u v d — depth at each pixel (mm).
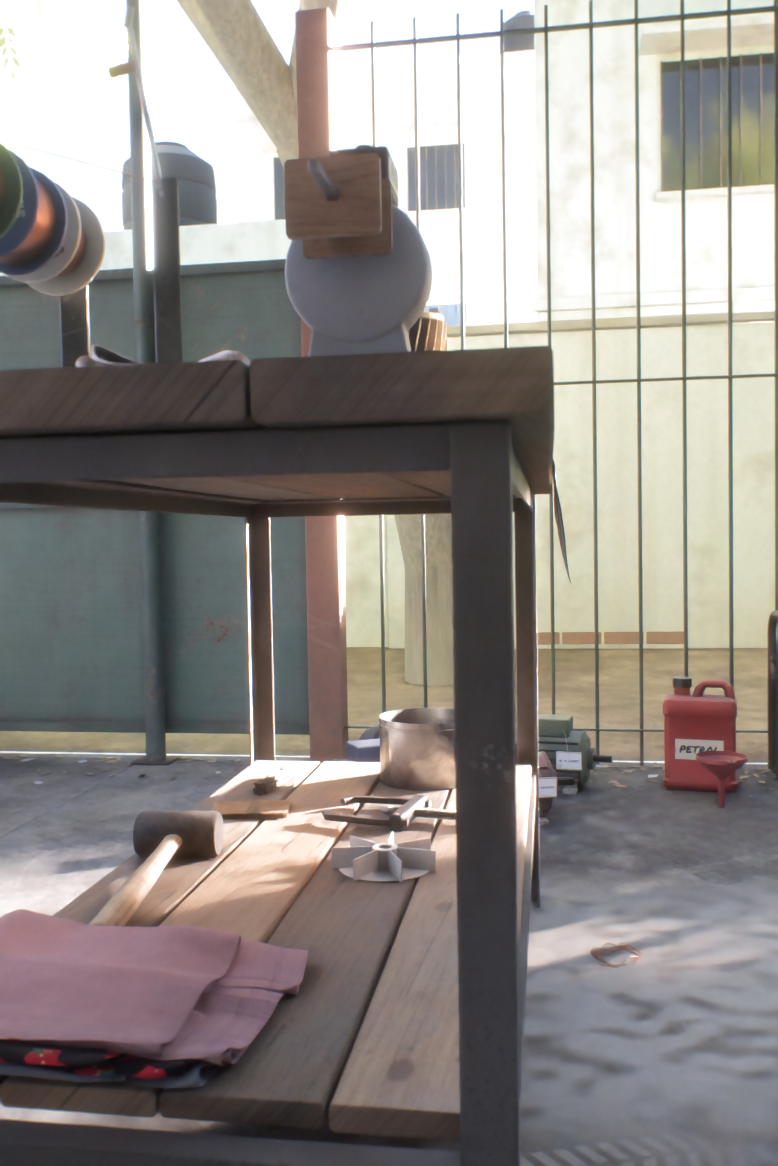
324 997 933
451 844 1392
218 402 669
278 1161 723
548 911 1871
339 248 934
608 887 1993
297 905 1169
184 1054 797
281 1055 829
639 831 2365
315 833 1455
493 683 679
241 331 3177
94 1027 826
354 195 868
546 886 2004
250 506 1952
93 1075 789
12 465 728
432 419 667
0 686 3348
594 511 3029
